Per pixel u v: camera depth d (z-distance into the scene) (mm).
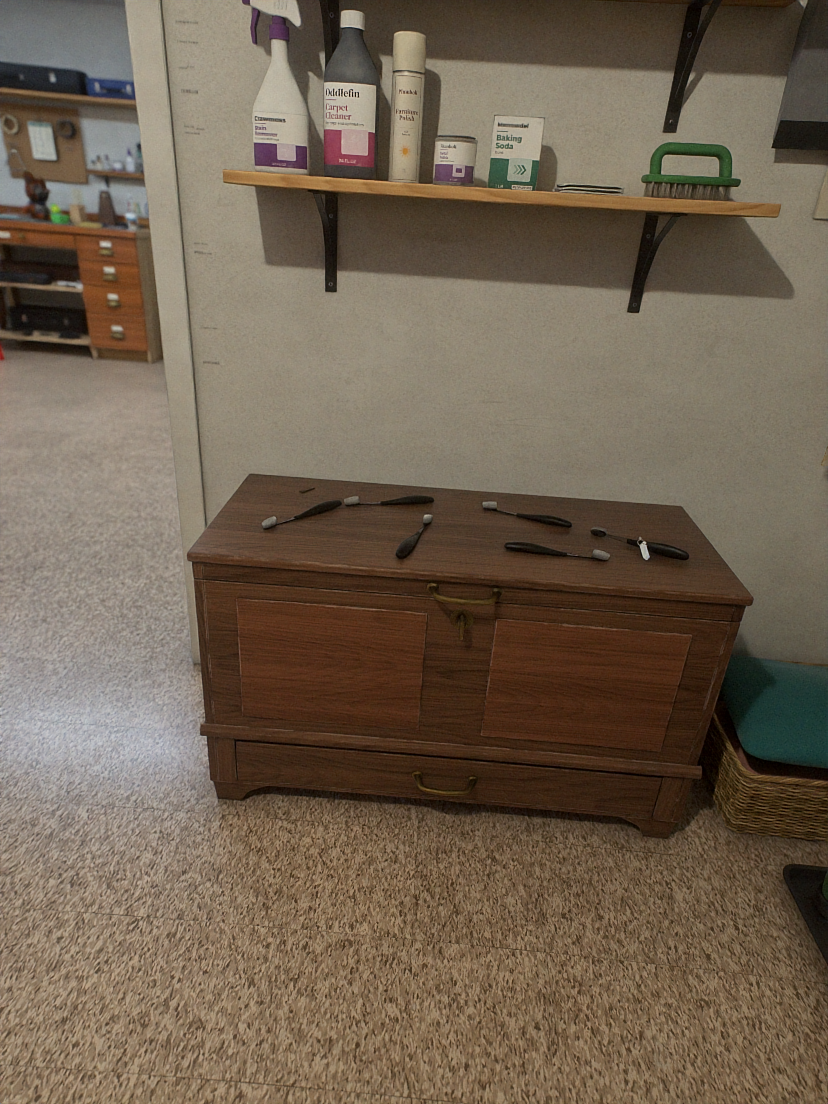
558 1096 1009
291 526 1312
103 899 1237
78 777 1484
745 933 1256
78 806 1416
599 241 1377
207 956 1156
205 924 1205
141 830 1371
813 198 1329
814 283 1391
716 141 1297
